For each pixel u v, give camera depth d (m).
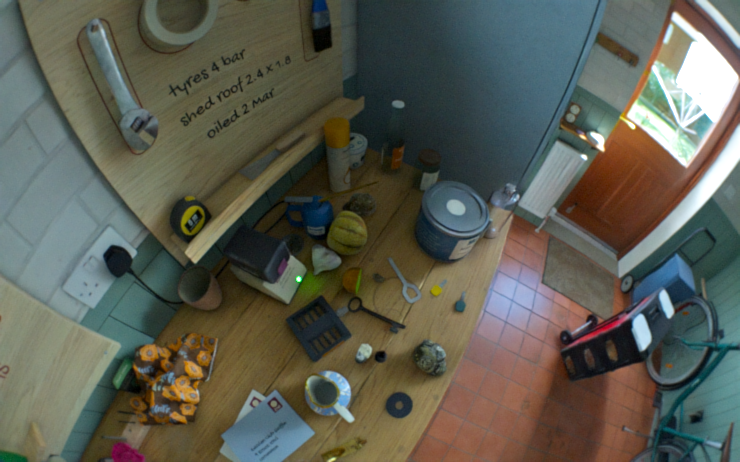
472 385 1.214
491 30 0.436
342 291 0.569
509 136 0.613
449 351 0.496
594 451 0.861
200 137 0.396
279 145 0.546
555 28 0.344
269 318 0.529
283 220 0.672
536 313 1.427
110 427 0.330
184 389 0.398
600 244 1.721
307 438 0.394
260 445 0.378
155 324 0.471
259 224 0.664
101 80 0.189
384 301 0.558
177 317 0.514
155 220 0.383
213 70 0.345
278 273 0.494
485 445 1.021
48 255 0.204
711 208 0.637
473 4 0.409
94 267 0.291
